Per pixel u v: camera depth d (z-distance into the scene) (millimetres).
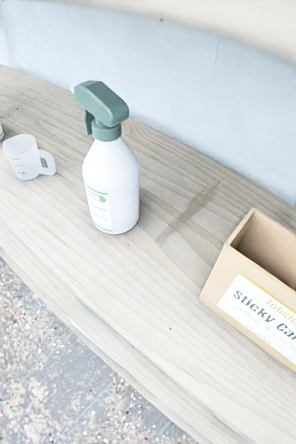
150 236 505
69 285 469
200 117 612
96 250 499
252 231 350
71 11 635
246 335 395
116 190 414
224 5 54
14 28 838
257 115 507
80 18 634
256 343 388
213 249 481
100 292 457
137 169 419
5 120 736
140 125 672
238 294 342
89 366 1302
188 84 573
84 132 673
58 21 690
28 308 1480
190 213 525
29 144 668
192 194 548
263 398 348
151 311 434
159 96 653
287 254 327
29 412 1198
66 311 878
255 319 349
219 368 378
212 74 515
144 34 554
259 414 337
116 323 428
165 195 551
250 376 366
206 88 548
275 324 322
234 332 404
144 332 417
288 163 524
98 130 357
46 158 634
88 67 748
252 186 549
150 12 68
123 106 323
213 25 59
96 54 692
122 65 661
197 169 582
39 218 545
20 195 581
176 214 526
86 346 1355
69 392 1241
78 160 622
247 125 539
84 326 849
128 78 680
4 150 665
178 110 643
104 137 363
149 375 758
